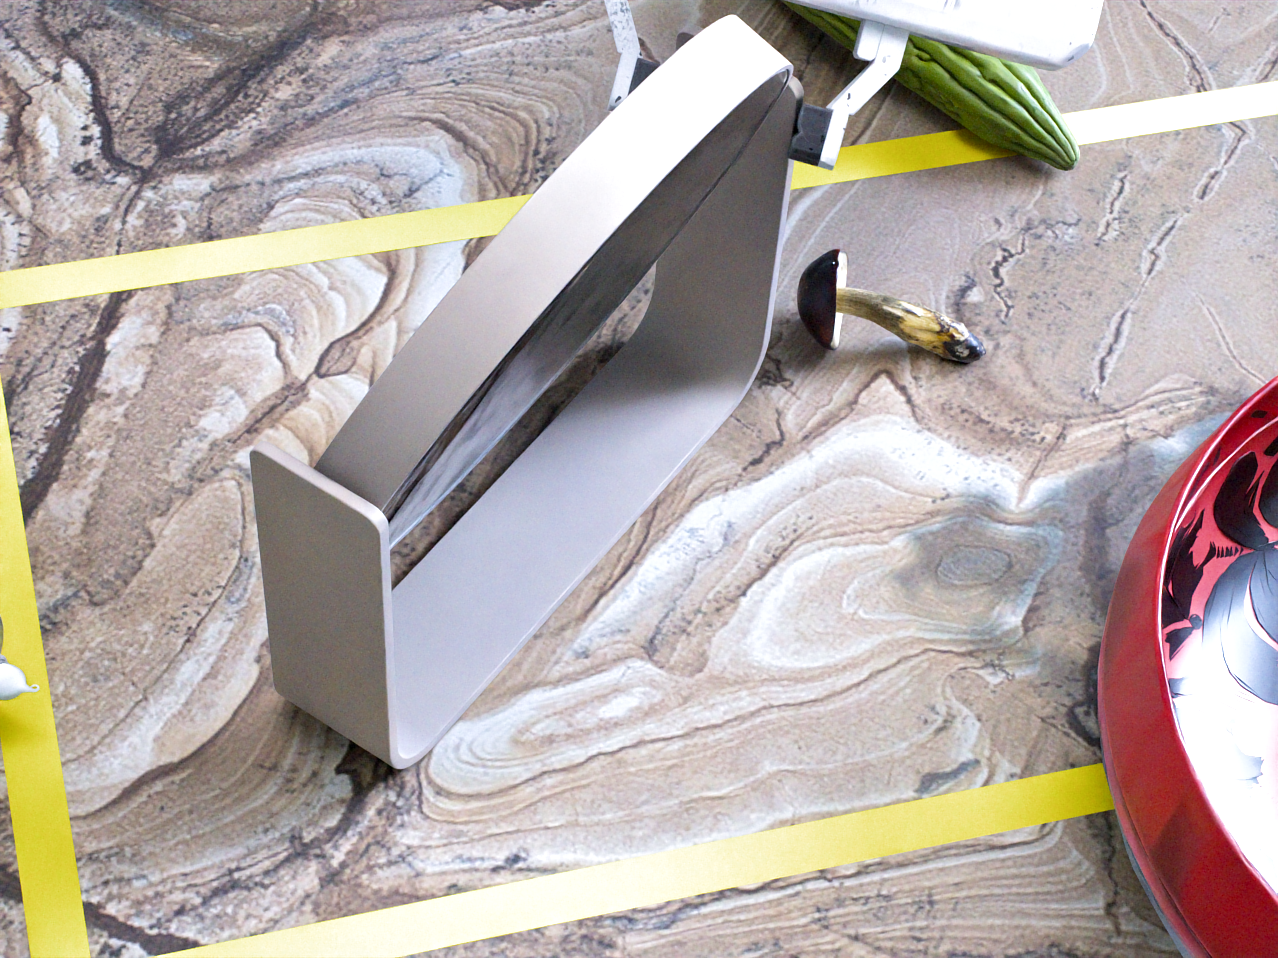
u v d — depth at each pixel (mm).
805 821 870
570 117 1047
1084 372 985
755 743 886
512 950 838
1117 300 1007
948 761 886
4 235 998
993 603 924
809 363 982
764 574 926
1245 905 767
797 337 988
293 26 1068
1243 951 771
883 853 864
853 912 852
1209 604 890
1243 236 1028
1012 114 1029
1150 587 823
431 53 1064
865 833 868
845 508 944
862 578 927
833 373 979
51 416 950
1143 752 803
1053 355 989
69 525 923
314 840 857
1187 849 784
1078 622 921
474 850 858
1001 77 1029
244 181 1019
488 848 858
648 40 1074
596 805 870
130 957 830
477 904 846
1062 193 1037
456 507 936
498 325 735
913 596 924
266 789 867
